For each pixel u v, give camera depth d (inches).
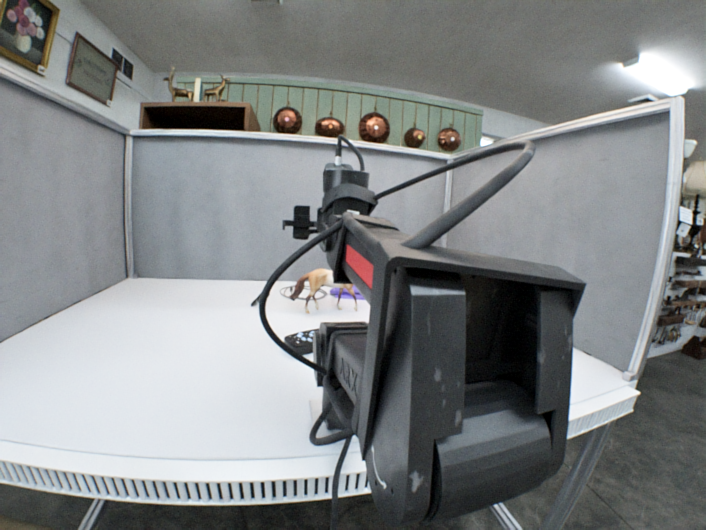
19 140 18.49
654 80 96.72
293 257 10.35
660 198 16.98
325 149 43.94
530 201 31.29
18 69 61.74
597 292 22.74
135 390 15.47
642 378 70.39
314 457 12.49
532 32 95.38
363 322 14.87
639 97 119.11
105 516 29.97
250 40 123.37
